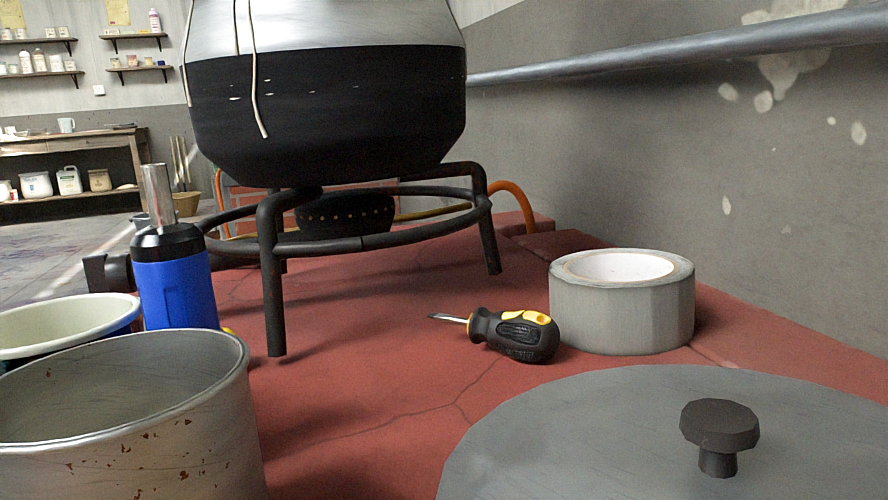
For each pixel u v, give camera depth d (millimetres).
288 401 385
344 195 546
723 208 513
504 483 277
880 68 361
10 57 6116
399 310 536
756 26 410
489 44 1032
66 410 249
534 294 551
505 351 421
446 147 503
